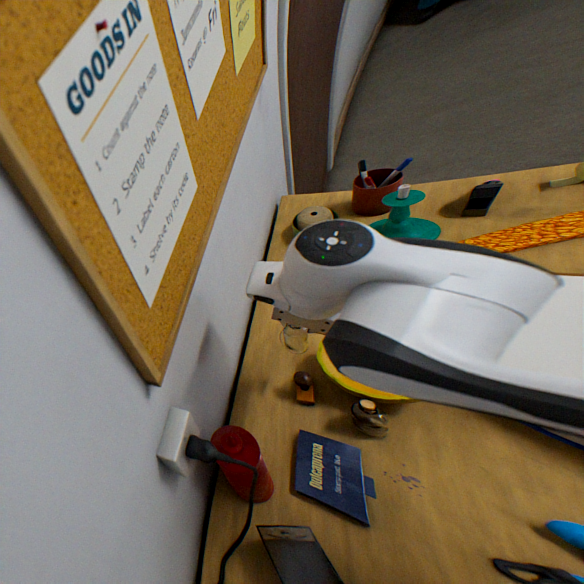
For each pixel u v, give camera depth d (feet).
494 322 1.544
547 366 2.682
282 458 2.769
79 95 1.298
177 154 1.953
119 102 1.496
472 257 1.600
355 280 1.696
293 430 2.835
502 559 2.353
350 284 1.721
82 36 1.290
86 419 1.565
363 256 1.598
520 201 3.265
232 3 2.399
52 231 1.272
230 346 3.152
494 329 1.543
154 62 1.697
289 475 2.703
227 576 2.567
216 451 2.095
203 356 2.647
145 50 1.627
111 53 1.431
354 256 1.606
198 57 2.078
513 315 1.558
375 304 1.633
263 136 3.553
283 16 3.453
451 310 1.548
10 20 1.048
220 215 2.746
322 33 5.158
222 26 2.328
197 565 2.727
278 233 3.873
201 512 2.786
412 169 6.855
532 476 2.476
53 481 1.418
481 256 1.598
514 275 1.569
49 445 1.387
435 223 3.336
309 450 2.686
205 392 2.725
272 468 2.760
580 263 2.957
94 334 1.576
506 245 3.062
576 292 2.860
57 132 1.228
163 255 1.903
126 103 1.537
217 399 2.957
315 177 6.389
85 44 1.305
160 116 1.777
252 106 2.906
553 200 3.216
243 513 2.689
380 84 8.310
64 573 1.505
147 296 1.795
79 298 1.478
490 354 1.538
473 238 3.143
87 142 1.350
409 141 7.213
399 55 8.582
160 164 1.810
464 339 1.526
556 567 2.344
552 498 2.436
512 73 7.337
